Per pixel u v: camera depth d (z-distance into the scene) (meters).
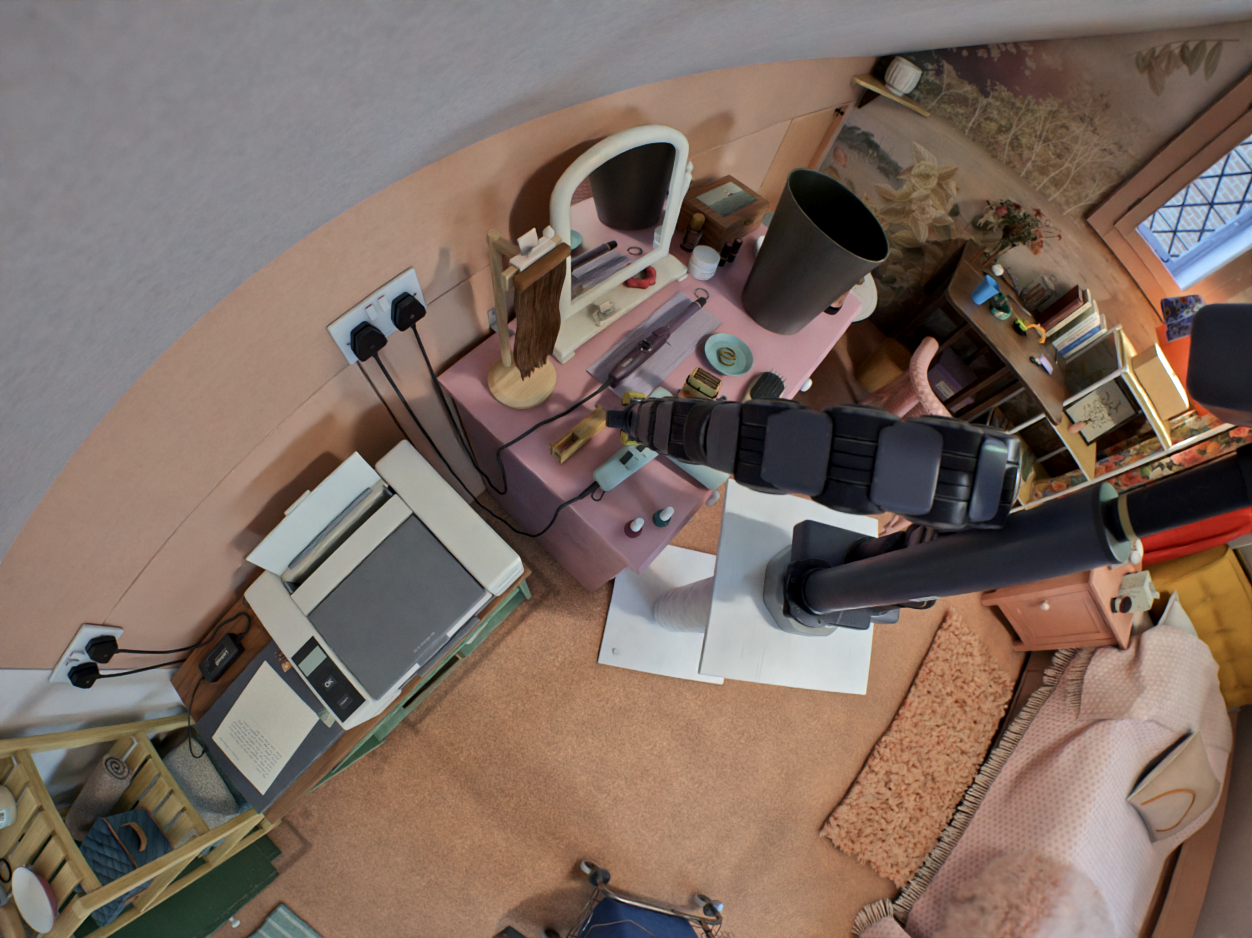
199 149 0.093
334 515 0.630
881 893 1.174
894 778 1.311
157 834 0.487
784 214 0.659
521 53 0.193
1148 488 0.126
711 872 1.200
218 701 0.624
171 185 0.099
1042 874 0.680
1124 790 0.727
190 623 0.644
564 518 0.913
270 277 0.387
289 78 0.092
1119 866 0.627
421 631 0.598
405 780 1.216
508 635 1.393
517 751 1.285
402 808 1.185
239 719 0.622
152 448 0.387
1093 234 0.817
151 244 0.127
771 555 0.712
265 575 0.593
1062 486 1.387
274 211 0.229
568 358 0.802
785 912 1.152
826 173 1.568
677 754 1.324
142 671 0.546
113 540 0.396
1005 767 1.172
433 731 1.276
